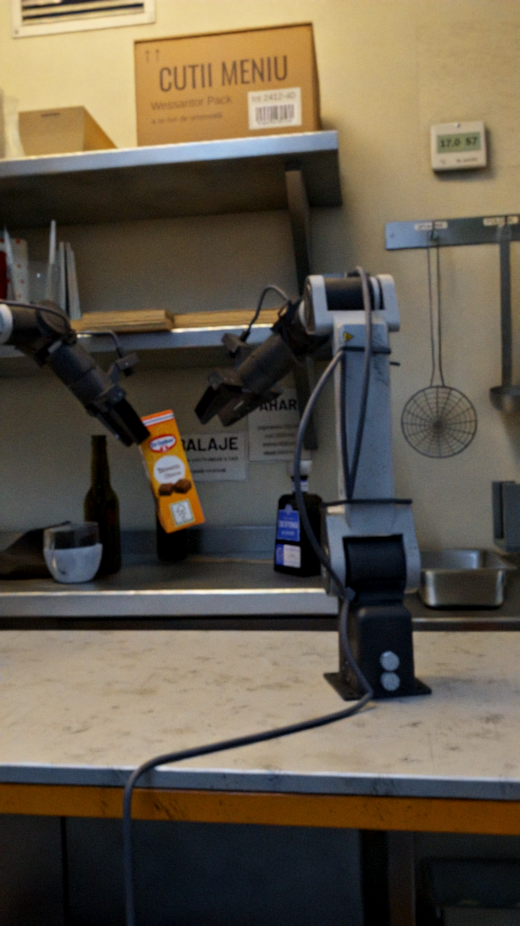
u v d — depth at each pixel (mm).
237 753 634
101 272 1594
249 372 1142
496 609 1212
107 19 1577
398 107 1511
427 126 1504
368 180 1521
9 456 1628
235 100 1285
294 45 1271
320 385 748
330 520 797
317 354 1099
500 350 1496
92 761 628
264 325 1262
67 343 1147
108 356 1358
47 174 1308
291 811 595
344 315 820
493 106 1487
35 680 867
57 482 1615
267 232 1548
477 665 866
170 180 1357
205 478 1573
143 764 606
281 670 873
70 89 1594
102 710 755
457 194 1500
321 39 1527
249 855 1146
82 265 1599
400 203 1514
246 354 1181
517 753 614
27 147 1319
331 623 1123
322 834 1131
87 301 1599
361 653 760
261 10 1541
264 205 1510
